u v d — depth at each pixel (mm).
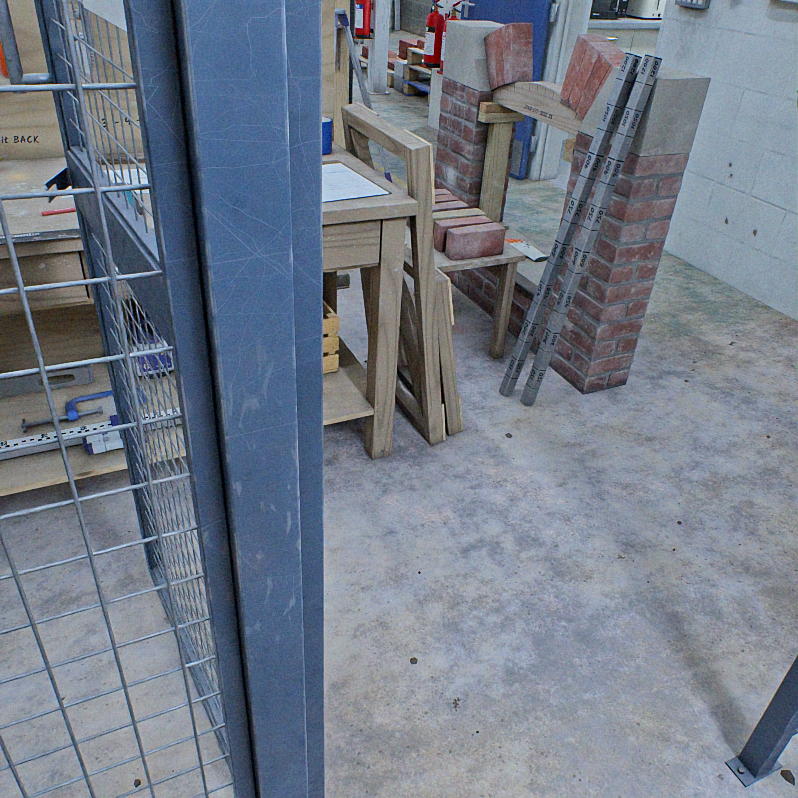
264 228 397
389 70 7627
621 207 2357
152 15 334
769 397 2808
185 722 1547
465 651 1741
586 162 2315
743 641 1815
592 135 2415
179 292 412
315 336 530
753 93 3378
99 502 2098
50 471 1899
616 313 2577
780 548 2104
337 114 5034
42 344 2276
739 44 3395
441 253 2650
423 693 1639
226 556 537
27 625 504
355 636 1758
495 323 2865
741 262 3621
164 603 1705
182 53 342
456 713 1602
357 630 1774
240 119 361
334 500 2164
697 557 2053
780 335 3263
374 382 2176
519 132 4912
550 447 2451
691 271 3837
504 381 2687
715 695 1680
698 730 1602
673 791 1484
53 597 1803
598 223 2326
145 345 2226
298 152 451
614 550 2057
